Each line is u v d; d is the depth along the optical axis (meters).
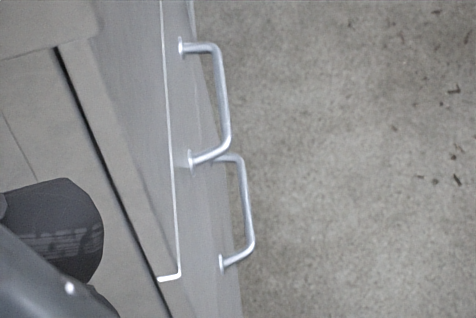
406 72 1.348
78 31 0.316
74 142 0.382
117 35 0.400
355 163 1.261
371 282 1.140
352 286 1.142
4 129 0.388
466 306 1.089
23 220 0.097
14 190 0.101
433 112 1.290
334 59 1.391
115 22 0.400
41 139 0.377
